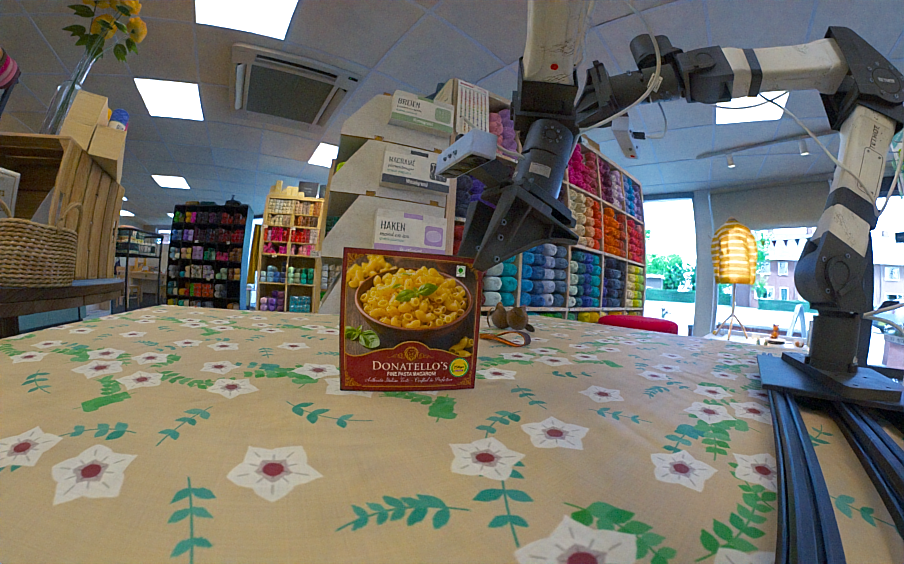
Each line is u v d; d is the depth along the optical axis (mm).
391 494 101
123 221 3903
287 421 152
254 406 160
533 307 1221
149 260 4863
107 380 102
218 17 614
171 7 402
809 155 692
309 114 1776
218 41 784
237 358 253
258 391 186
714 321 2140
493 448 148
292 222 2880
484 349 440
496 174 253
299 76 1286
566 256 1337
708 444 104
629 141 278
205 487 69
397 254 234
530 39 189
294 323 534
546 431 167
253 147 2249
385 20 946
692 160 1709
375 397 219
